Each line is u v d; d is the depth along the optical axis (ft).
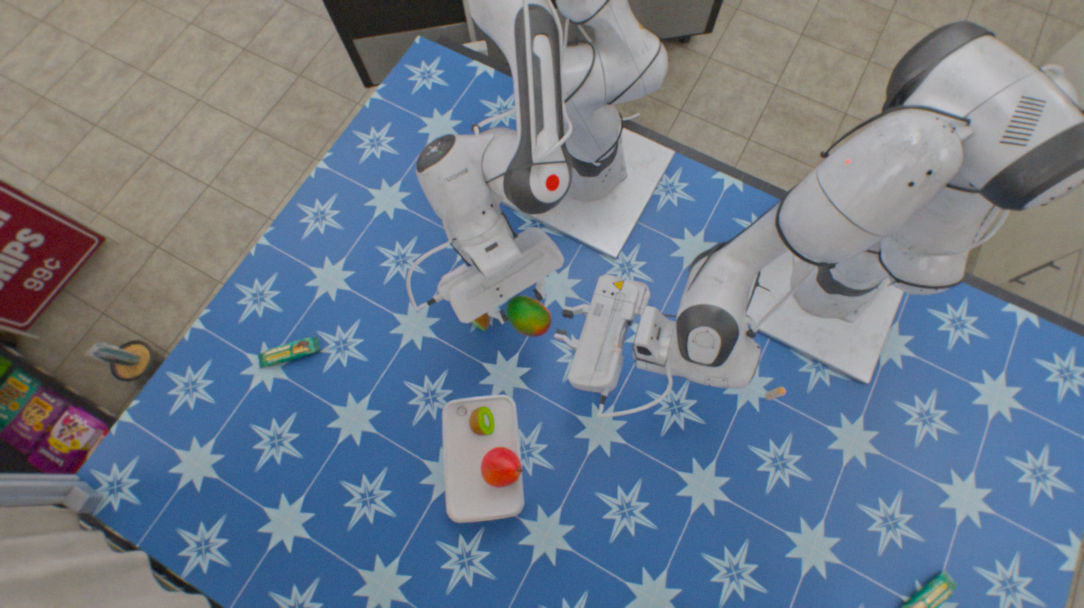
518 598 3.397
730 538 3.490
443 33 7.054
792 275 3.956
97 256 7.303
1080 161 1.688
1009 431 3.675
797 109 7.897
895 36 8.283
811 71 8.101
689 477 3.608
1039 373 3.794
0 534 3.044
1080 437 3.658
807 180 2.091
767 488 3.581
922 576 3.410
